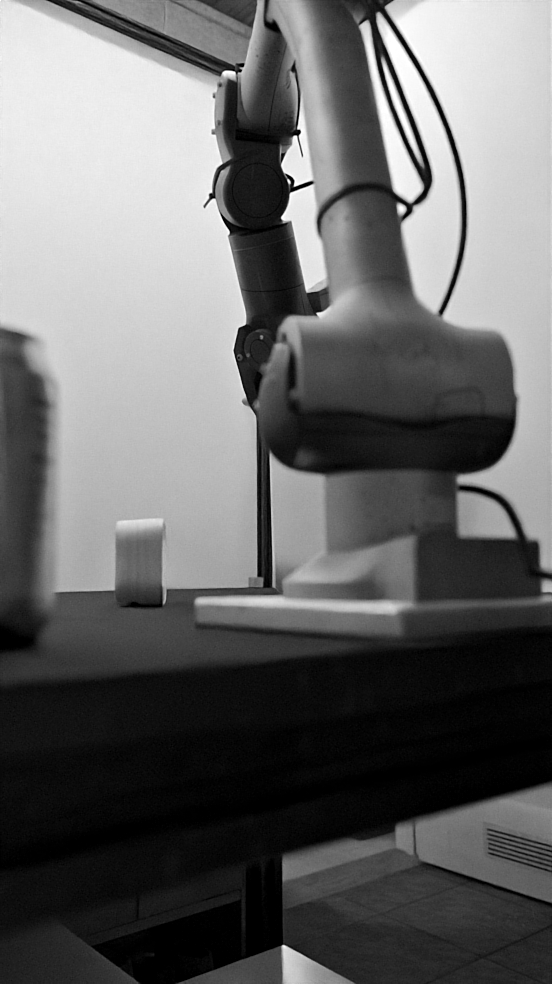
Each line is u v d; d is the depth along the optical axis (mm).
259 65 723
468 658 318
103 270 1331
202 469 1417
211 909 1651
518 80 1120
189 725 239
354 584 364
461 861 2315
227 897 1563
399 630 314
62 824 234
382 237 438
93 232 1325
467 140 1182
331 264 446
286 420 386
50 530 309
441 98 1225
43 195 1277
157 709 233
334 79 494
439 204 1216
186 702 239
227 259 1487
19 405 297
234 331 1483
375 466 386
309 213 1445
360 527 387
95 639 340
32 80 1282
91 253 1320
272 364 404
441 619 328
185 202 1440
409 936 1948
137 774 239
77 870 226
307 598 379
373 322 400
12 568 290
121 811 246
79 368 1291
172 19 2134
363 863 2417
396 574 352
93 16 1349
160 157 1416
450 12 1221
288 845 270
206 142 1479
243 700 252
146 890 238
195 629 395
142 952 1606
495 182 1140
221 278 1475
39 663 250
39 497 302
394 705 292
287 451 393
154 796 253
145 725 231
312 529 954
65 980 738
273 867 1379
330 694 273
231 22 2239
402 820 303
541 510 1055
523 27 1119
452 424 392
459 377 394
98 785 231
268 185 788
